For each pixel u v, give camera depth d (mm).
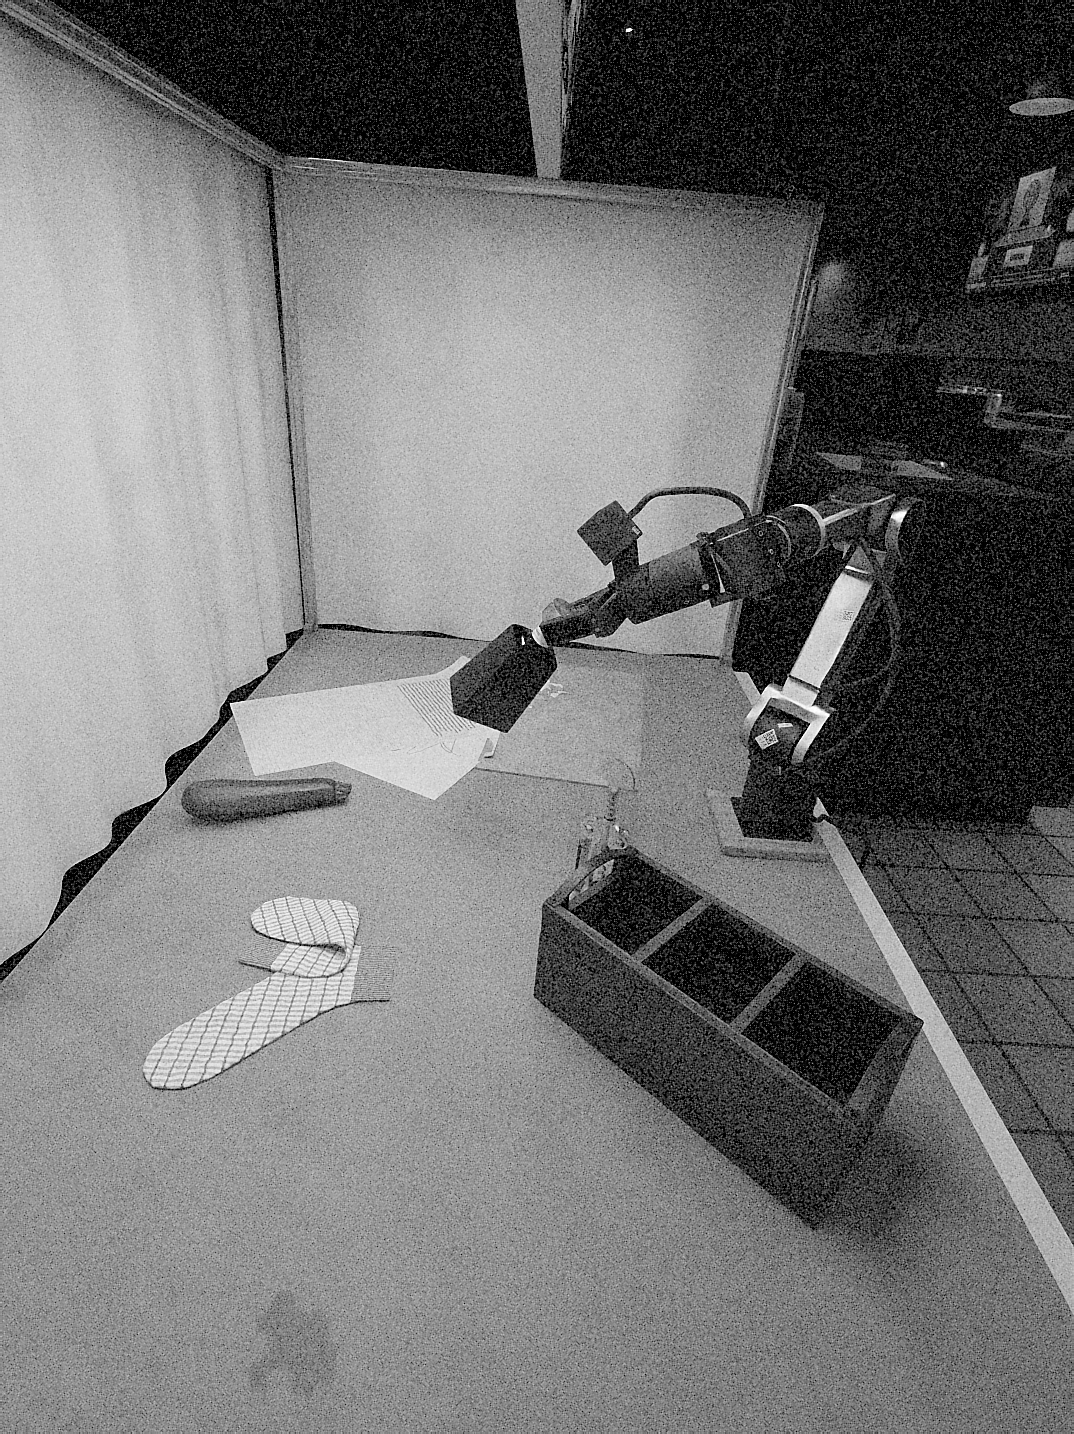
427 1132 589
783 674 2122
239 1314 473
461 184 1166
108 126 778
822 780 2274
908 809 2383
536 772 1081
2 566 680
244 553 1203
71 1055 626
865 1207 563
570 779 1071
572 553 1483
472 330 1287
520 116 13116
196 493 1058
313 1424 429
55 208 712
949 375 8981
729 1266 519
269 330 1253
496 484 1398
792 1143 535
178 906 791
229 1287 486
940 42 3664
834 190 12998
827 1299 506
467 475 1397
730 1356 473
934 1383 468
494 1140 588
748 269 1244
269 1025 662
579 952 649
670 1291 503
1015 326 7819
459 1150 578
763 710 941
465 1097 619
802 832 969
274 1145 571
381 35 10250
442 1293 492
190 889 816
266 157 1091
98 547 802
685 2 7809
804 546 731
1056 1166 1368
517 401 1336
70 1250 498
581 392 1346
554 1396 448
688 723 1269
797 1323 492
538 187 1166
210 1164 555
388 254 1246
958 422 2611
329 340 1316
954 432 2626
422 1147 578
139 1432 420
